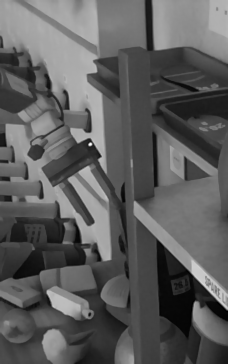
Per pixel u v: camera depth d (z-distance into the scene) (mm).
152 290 1203
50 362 1908
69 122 2313
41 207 2797
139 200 1144
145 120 1111
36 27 2680
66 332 2014
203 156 1472
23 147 3147
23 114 1818
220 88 1699
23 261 2368
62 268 2265
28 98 1756
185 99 1683
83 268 2254
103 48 2177
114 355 1919
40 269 2387
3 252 2362
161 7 2135
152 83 1837
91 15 2168
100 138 2277
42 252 2401
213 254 995
